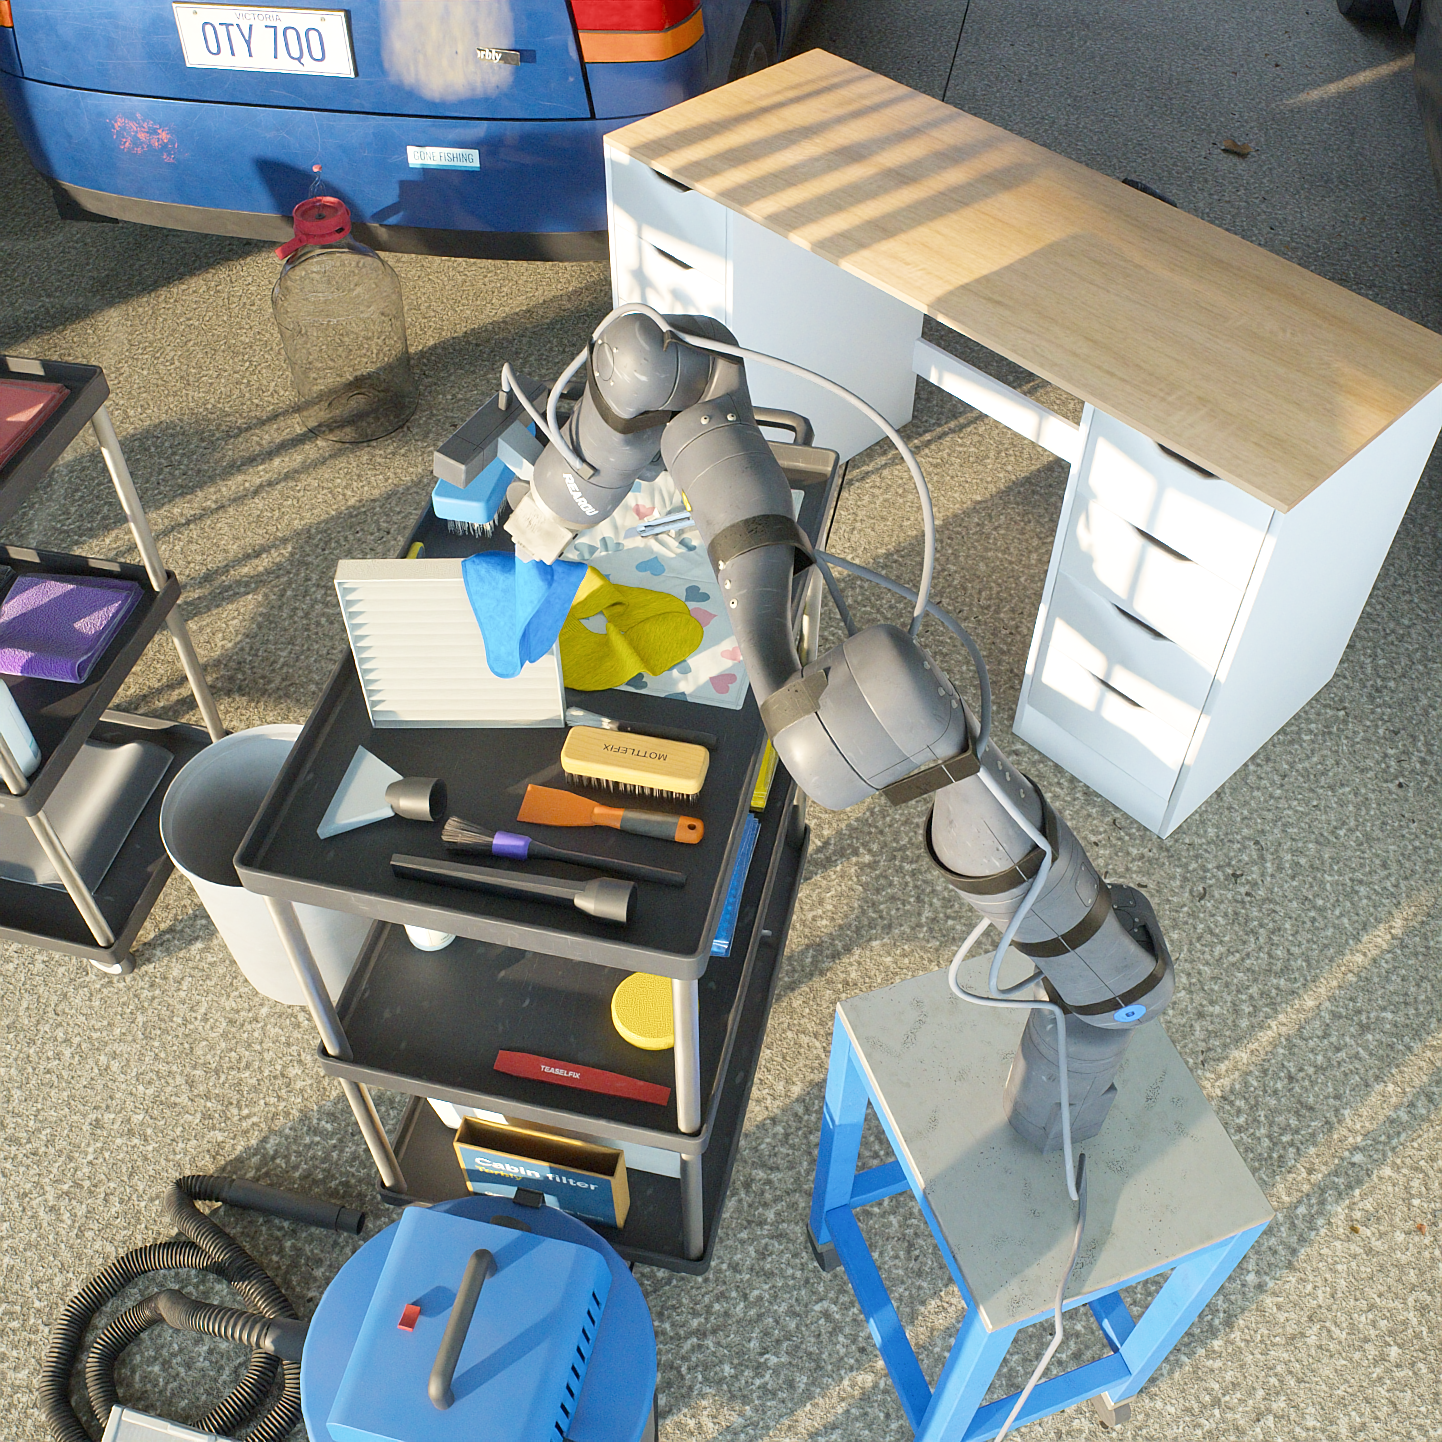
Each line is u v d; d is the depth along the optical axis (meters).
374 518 3.031
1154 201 2.451
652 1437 1.703
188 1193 2.029
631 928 1.344
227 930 2.124
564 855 1.379
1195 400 2.074
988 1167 1.388
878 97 2.699
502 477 1.684
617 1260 1.615
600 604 1.608
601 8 2.751
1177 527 2.089
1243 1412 1.857
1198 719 2.268
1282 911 2.385
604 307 3.546
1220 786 2.561
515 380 1.130
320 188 3.069
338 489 3.094
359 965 1.715
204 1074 2.189
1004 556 2.954
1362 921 2.370
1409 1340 1.913
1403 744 2.624
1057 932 1.074
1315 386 2.101
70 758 1.958
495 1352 1.460
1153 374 2.114
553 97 2.851
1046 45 4.573
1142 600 2.220
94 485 3.111
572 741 1.438
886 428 1.010
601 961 1.322
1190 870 2.441
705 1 2.903
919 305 2.240
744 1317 1.952
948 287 2.263
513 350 3.427
